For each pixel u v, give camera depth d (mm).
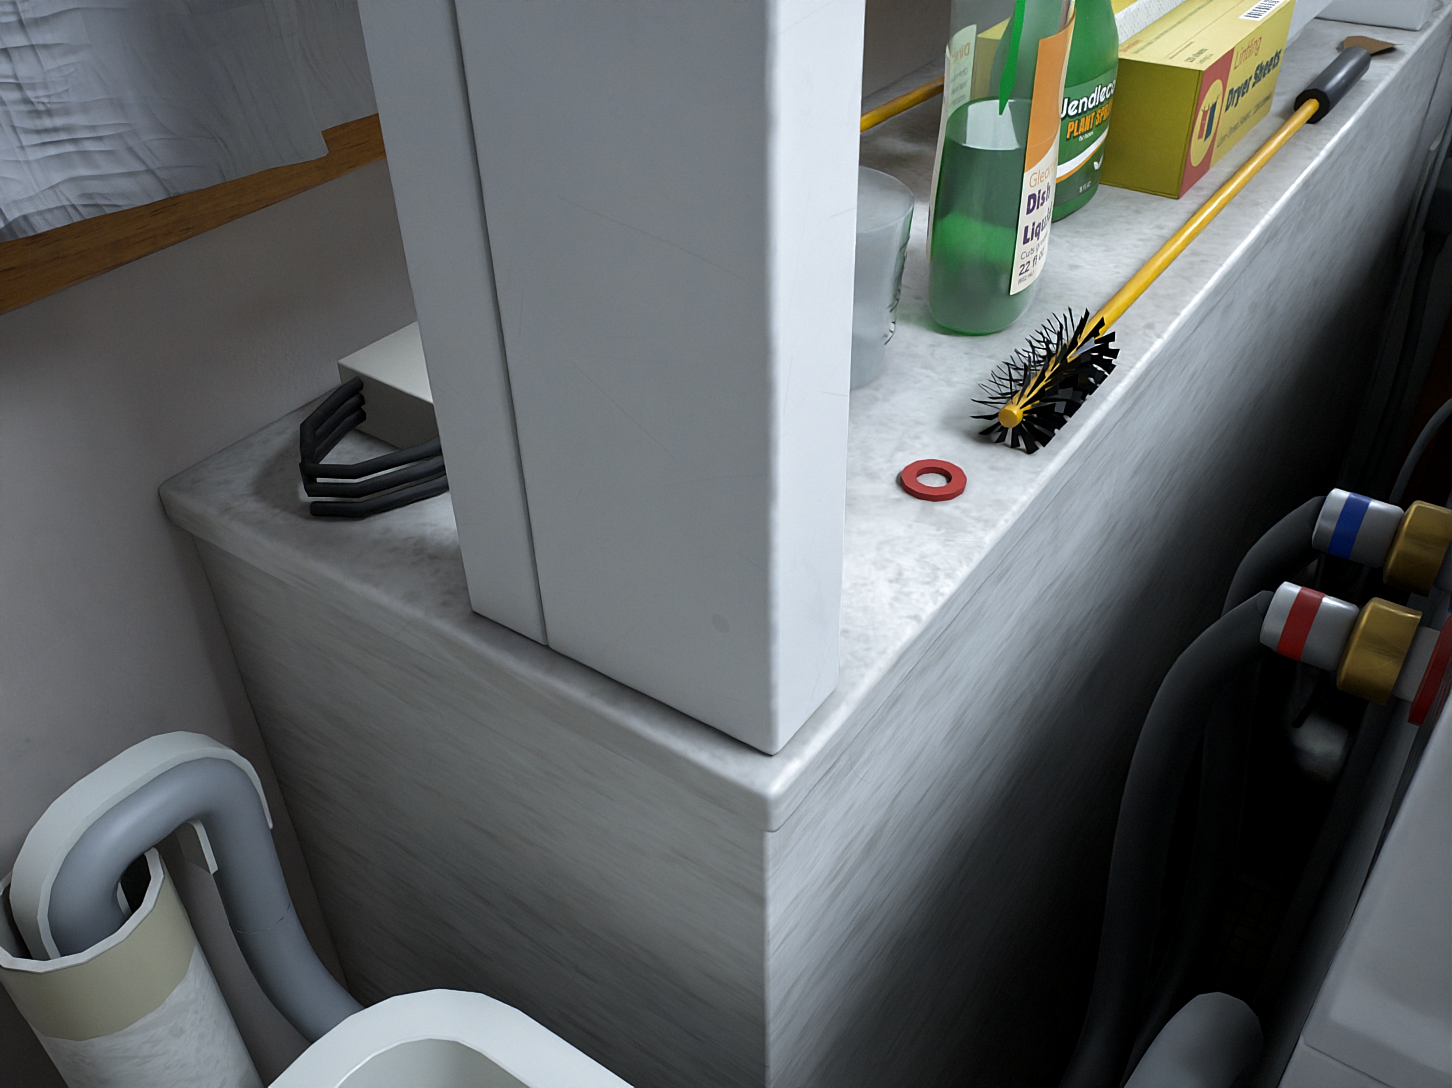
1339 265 1012
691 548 340
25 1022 527
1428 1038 323
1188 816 1482
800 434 312
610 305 310
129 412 473
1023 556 520
